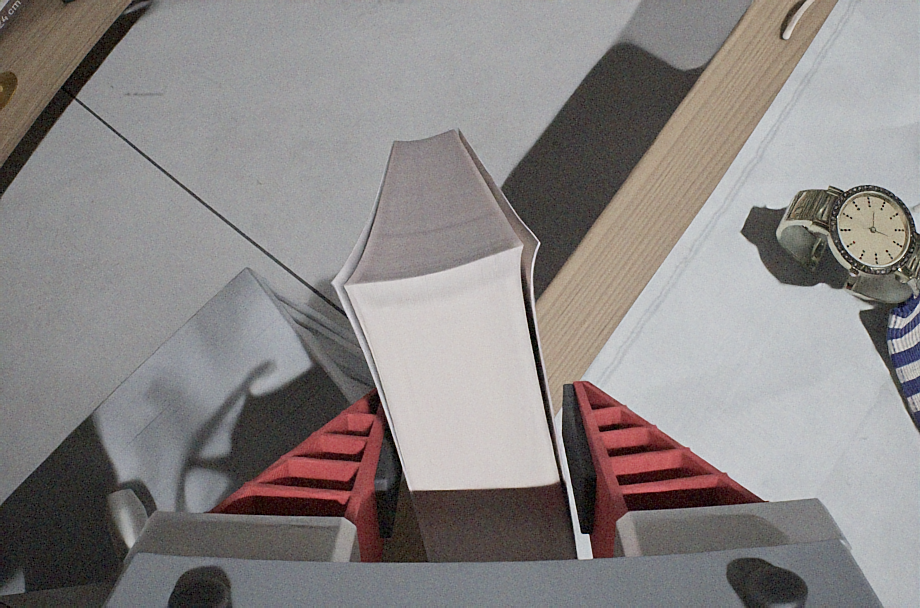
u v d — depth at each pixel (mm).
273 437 436
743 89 371
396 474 127
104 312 1257
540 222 1170
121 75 1386
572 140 1196
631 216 364
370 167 1240
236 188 1273
